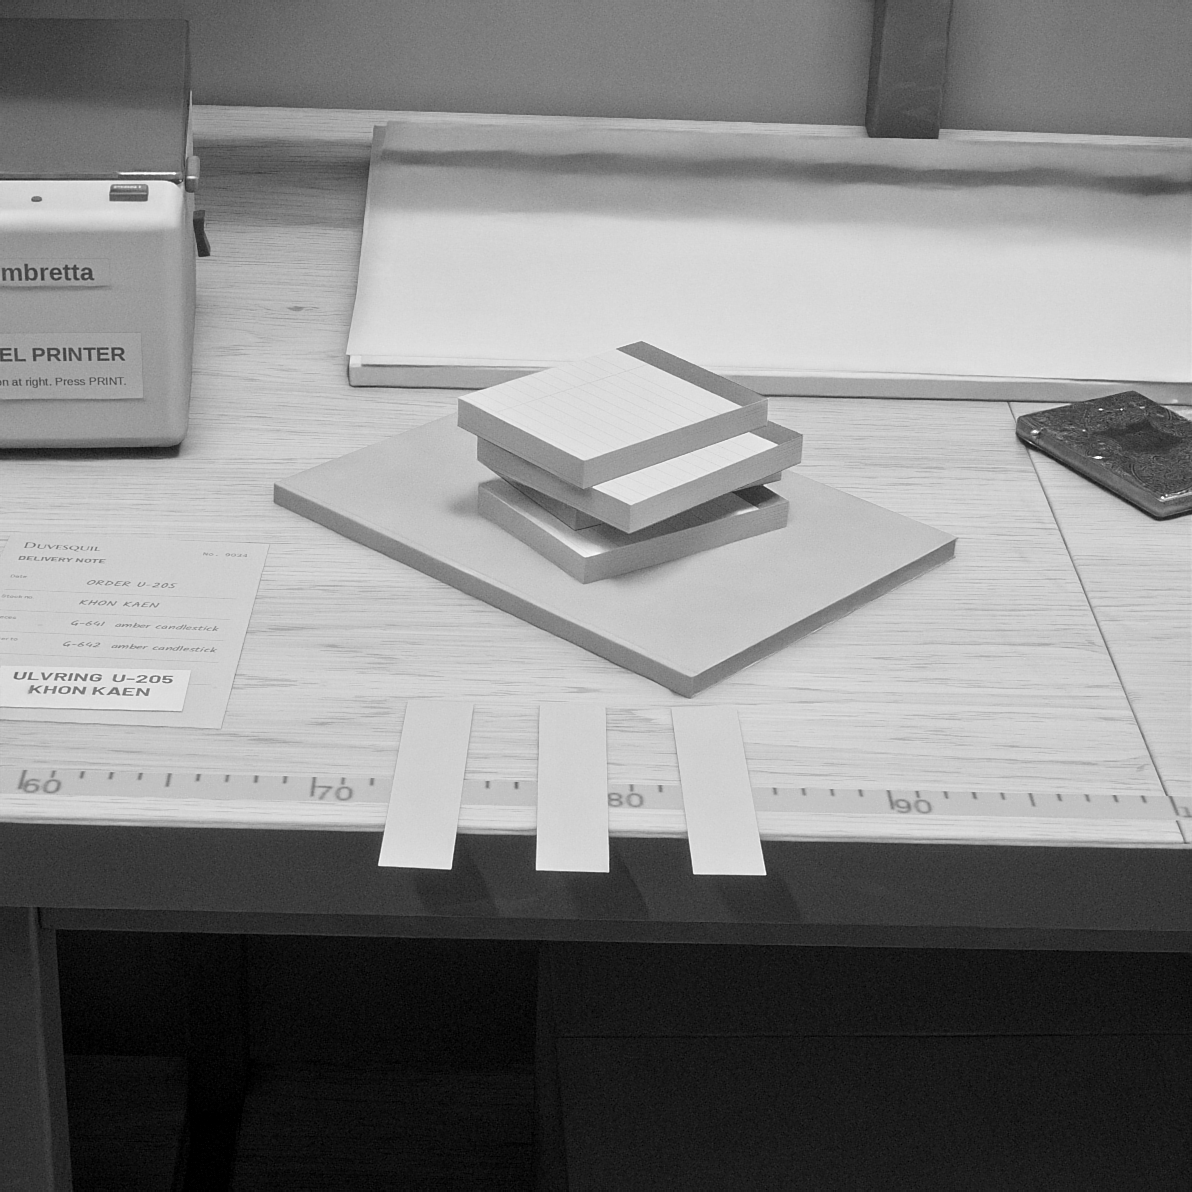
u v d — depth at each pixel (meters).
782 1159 1.315
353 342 1.247
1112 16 1.599
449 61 1.603
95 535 1.087
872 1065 1.385
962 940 0.975
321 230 1.417
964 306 1.321
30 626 1.016
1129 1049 1.405
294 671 0.994
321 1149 1.814
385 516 1.092
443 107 1.616
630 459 1.048
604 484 1.041
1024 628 1.048
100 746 0.941
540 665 1.006
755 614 1.029
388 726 0.961
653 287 1.326
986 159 1.530
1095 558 1.106
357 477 1.124
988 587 1.079
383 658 1.006
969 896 0.920
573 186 1.457
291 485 1.115
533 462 1.054
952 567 1.093
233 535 1.092
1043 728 0.979
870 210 1.443
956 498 1.152
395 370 1.229
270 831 0.902
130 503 1.115
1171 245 1.414
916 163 1.518
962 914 0.924
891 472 1.173
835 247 1.388
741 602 1.037
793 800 0.927
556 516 1.070
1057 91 1.620
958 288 1.343
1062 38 1.605
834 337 1.277
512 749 0.951
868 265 1.367
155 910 0.961
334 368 1.251
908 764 0.953
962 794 0.935
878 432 1.211
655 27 1.596
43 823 0.898
